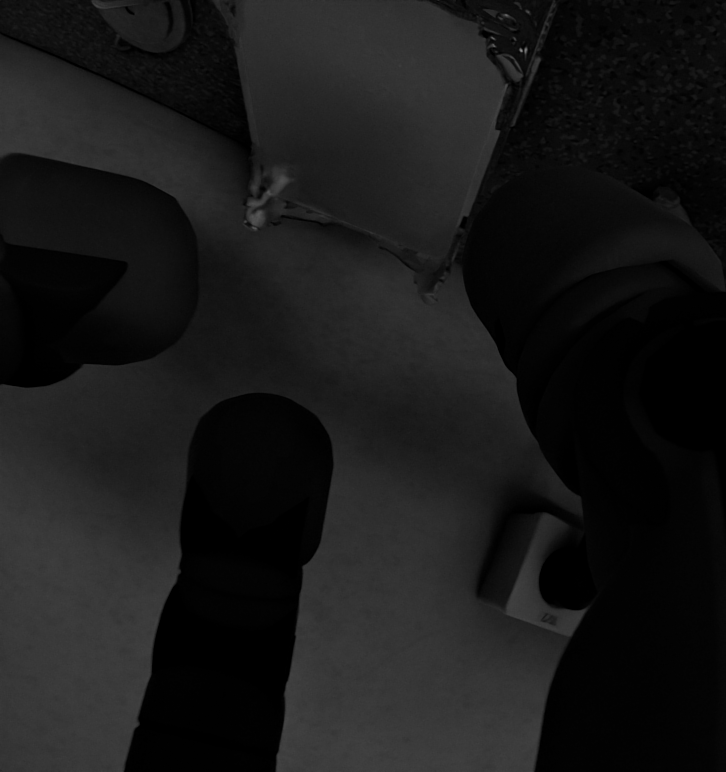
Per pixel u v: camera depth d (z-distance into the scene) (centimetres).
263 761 6.7
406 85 15.2
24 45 31.0
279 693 7.5
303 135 19.4
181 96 31.2
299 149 20.3
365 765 28.0
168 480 28.7
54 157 30.3
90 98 31.9
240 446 8.0
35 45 30.2
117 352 6.0
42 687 23.5
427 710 30.0
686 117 18.4
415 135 17.1
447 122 15.9
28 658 23.7
